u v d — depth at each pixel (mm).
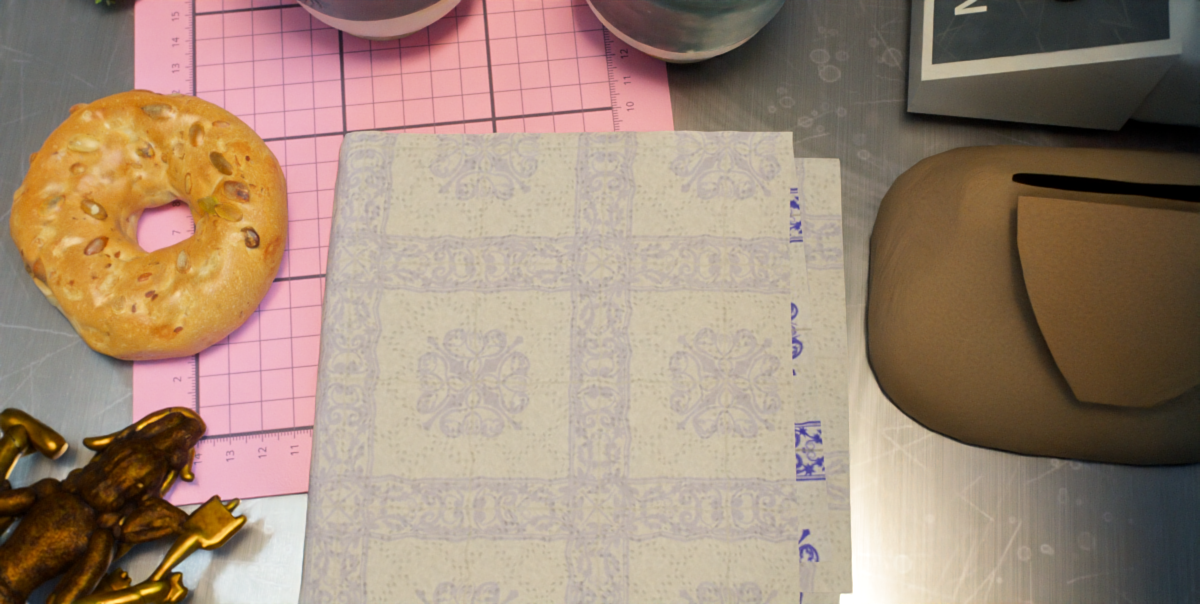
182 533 393
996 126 453
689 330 424
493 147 439
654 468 412
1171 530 413
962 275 376
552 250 432
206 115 424
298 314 430
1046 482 417
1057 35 411
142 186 426
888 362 414
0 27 464
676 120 454
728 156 439
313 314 430
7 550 386
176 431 406
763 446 415
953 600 407
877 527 413
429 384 418
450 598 403
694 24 406
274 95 453
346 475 405
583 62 457
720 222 436
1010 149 405
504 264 431
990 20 421
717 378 420
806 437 417
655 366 420
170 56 457
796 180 442
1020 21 417
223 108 433
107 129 422
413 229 433
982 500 416
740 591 403
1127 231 352
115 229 418
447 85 454
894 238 414
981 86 425
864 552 411
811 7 466
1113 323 369
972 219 364
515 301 427
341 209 432
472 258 431
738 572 404
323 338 419
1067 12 412
